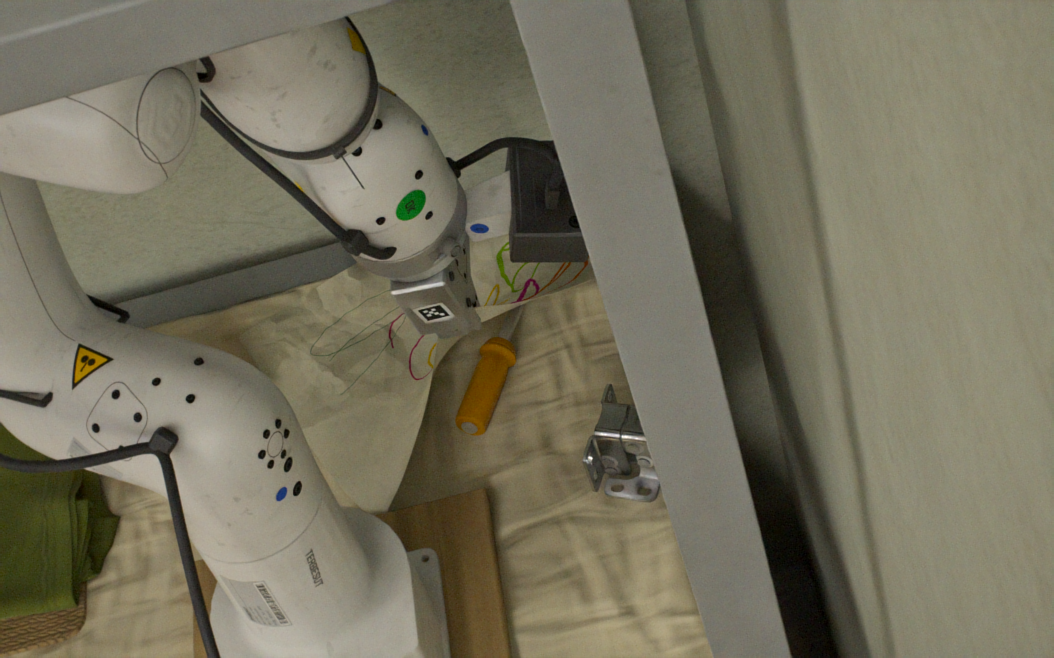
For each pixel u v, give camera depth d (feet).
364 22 4.266
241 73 3.012
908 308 1.668
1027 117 0.963
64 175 2.771
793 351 3.676
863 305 2.062
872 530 2.824
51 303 3.259
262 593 3.402
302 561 3.374
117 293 4.797
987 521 1.519
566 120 2.017
